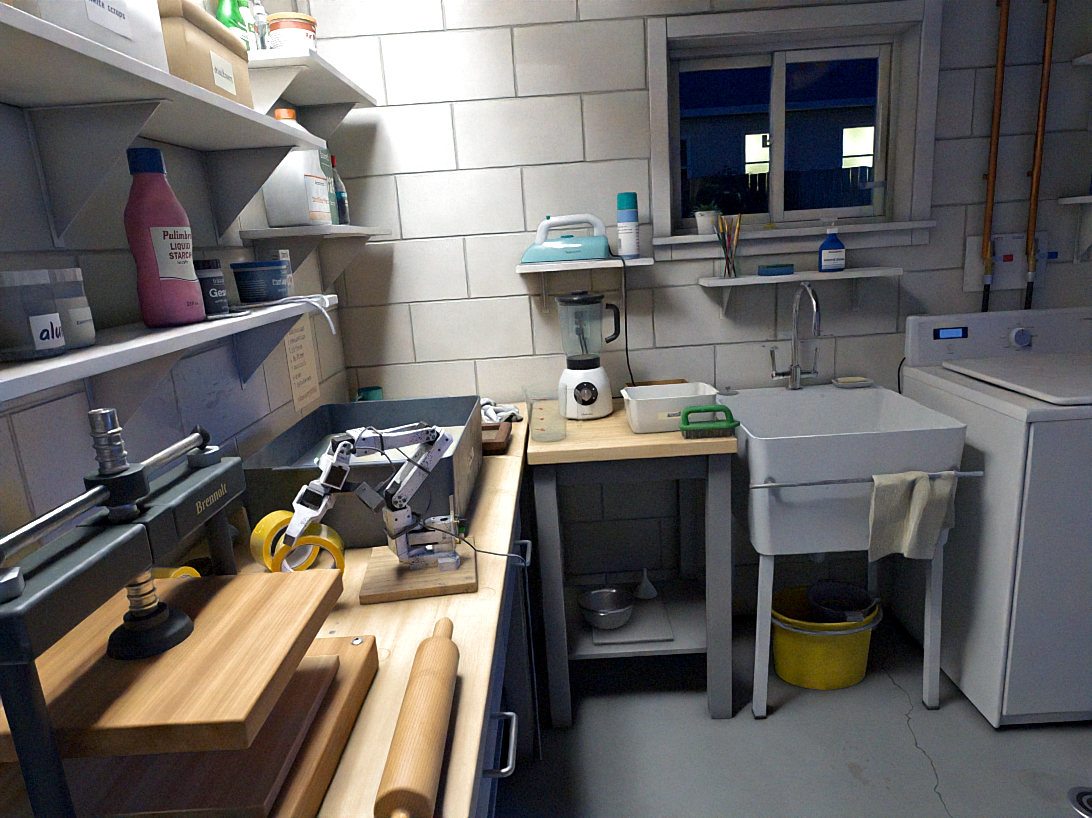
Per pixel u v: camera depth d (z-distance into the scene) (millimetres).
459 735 801
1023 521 1799
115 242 1193
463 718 829
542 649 2497
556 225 2208
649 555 2577
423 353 2404
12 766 708
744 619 2604
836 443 1841
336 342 2333
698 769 1896
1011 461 1799
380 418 1782
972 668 2036
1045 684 1907
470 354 2404
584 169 2263
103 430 666
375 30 2169
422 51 2182
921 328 2281
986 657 1962
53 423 1024
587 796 1828
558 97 2213
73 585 571
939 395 2125
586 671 2354
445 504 1294
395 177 2270
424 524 1200
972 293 2353
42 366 740
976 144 2243
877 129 2353
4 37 698
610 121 2229
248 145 1464
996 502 1873
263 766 685
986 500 1917
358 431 1110
